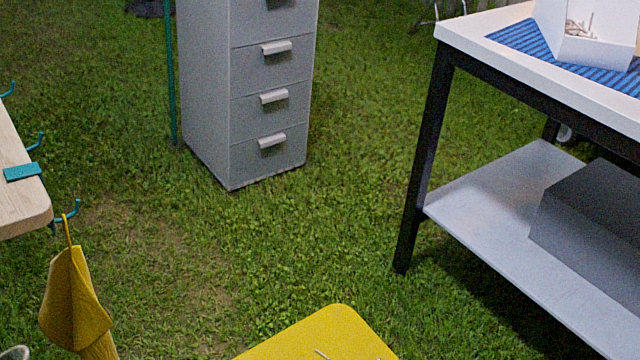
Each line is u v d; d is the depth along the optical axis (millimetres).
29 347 1350
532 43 1243
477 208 1588
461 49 1255
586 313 1300
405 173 2142
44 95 2292
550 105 1123
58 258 751
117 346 1379
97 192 1829
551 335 1562
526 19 1377
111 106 2307
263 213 1826
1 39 2688
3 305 1441
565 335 1536
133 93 2381
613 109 1014
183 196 1861
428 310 1588
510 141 2421
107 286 1526
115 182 1879
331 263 1687
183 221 1760
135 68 2610
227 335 1441
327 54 2963
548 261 1435
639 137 988
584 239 1367
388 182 2081
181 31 1893
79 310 760
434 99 1372
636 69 1181
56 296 780
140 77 2542
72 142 2068
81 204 1793
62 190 1834
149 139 2090
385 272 1673
